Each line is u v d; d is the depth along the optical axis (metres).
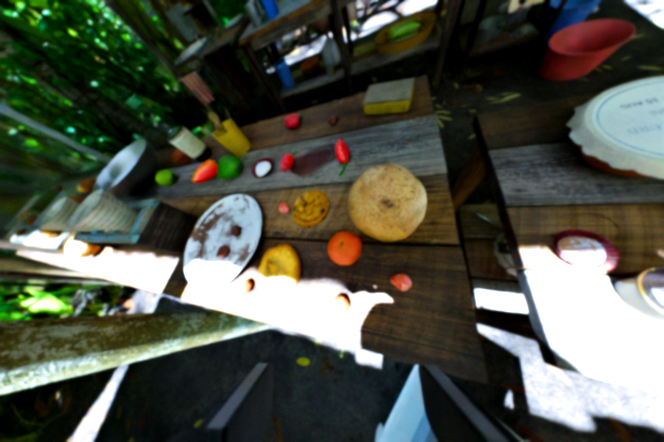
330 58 1.594
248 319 0.541
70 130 1.531
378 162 0.331
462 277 0.213
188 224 0.437
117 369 1.411
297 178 0.391
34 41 1.769
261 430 0.069
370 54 1.529
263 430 0.070
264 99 1.928
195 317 0.404
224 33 1.582
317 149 0.409
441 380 0.066
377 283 0.243
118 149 2.231
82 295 1.827
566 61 1.042
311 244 0.307
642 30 1.082
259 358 1.060
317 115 0.467
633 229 0.259
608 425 0.580
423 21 1.384
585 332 0.235
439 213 0.254
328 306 0.253
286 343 1.042
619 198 0.278
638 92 0.268
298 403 0.899
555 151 0.338
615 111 0.268
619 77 1.015
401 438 0.629
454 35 1.512
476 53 1.272
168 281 0.397
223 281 0.317
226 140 0.462
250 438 0.061
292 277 0.280
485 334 0.768
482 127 0.412
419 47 1.325
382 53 1.447
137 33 1.641
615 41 1.007
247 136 0.555
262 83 1.720
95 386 1.417
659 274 0.204
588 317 0.240
